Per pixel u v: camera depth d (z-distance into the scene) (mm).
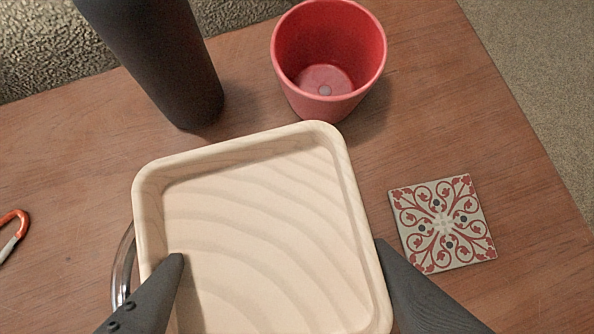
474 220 371
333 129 114
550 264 366
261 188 125
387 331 98
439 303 91
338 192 122
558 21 1096
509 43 1073
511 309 354
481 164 396
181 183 128
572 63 1053
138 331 86
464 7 1109
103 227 377
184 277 119
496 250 370
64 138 405
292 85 316
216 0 492
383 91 421
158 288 101
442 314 87
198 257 121
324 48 400
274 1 531
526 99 1022
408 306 91
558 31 1085
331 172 124
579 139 987
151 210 119
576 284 360
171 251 122
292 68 402
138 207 114
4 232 375
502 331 348
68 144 403
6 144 403
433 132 406
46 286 360
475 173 393
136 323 89
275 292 115
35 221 378
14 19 420
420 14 451
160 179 124
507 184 390
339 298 113
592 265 365
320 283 115
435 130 407
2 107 416
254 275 118
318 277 115
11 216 374
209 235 122
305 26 364
